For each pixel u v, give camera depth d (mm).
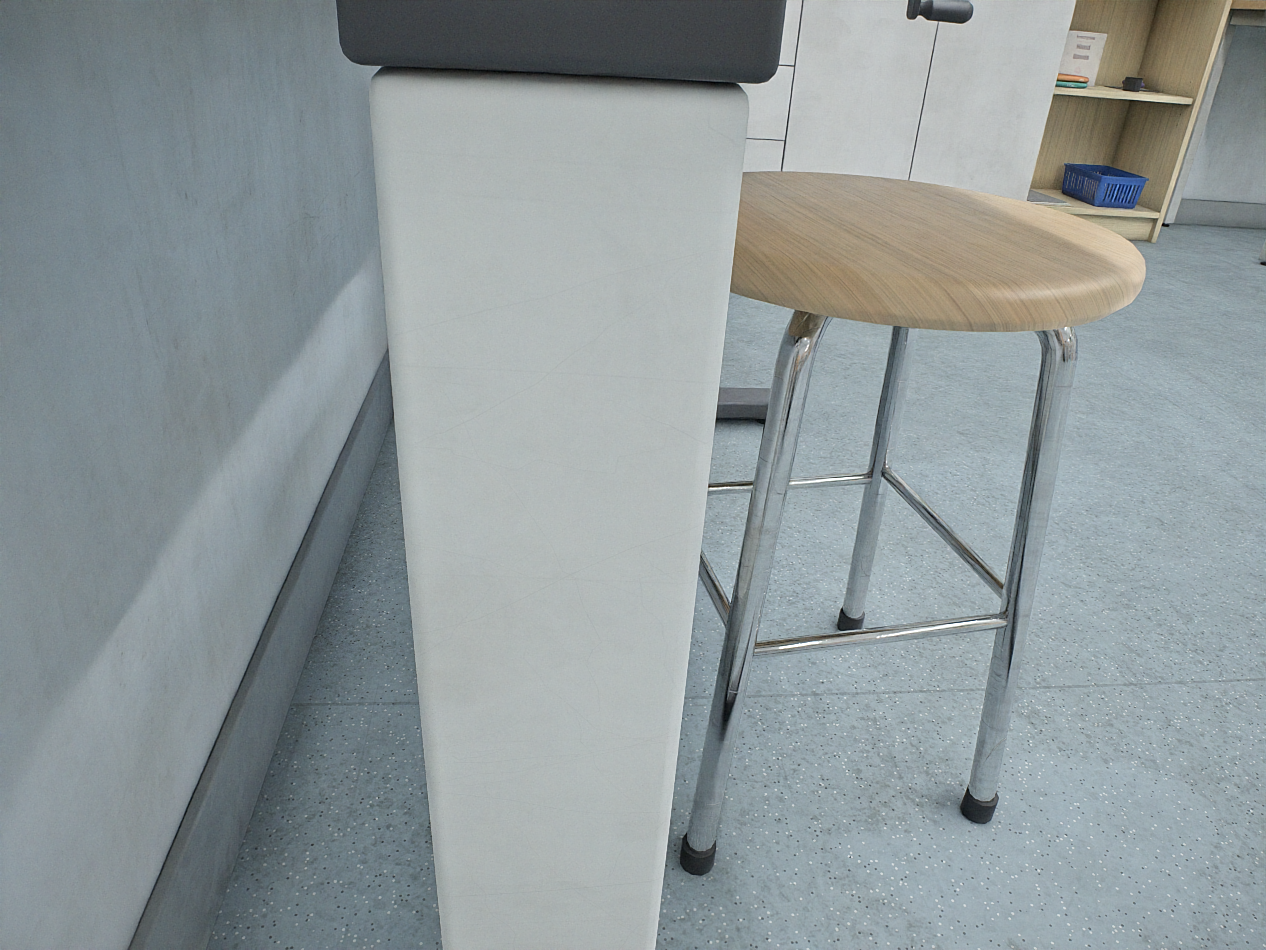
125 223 491
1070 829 711
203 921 576
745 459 1273
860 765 764
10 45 377
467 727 192
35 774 402
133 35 494
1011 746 792
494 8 122
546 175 136
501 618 178
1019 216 598
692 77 130
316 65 904
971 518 1157
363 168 1153
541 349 150
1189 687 875
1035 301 443
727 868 665
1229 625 973
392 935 601
